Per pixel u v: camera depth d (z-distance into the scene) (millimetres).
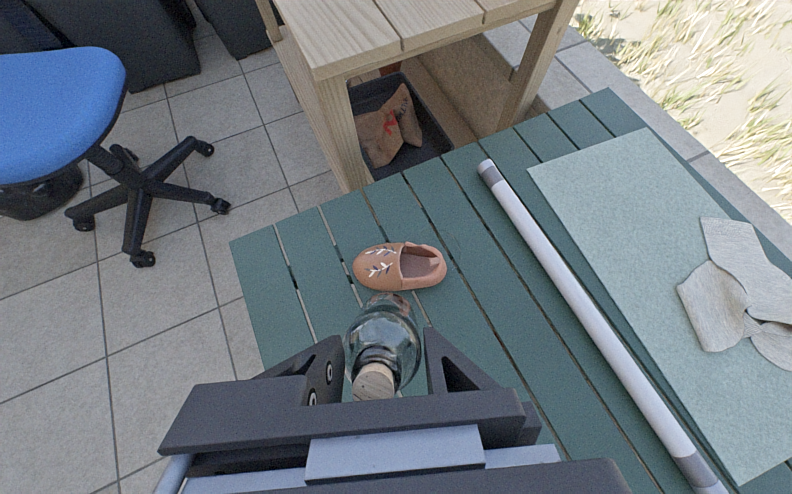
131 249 1080
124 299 1119
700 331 348
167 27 1350
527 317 369
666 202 425
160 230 1228
